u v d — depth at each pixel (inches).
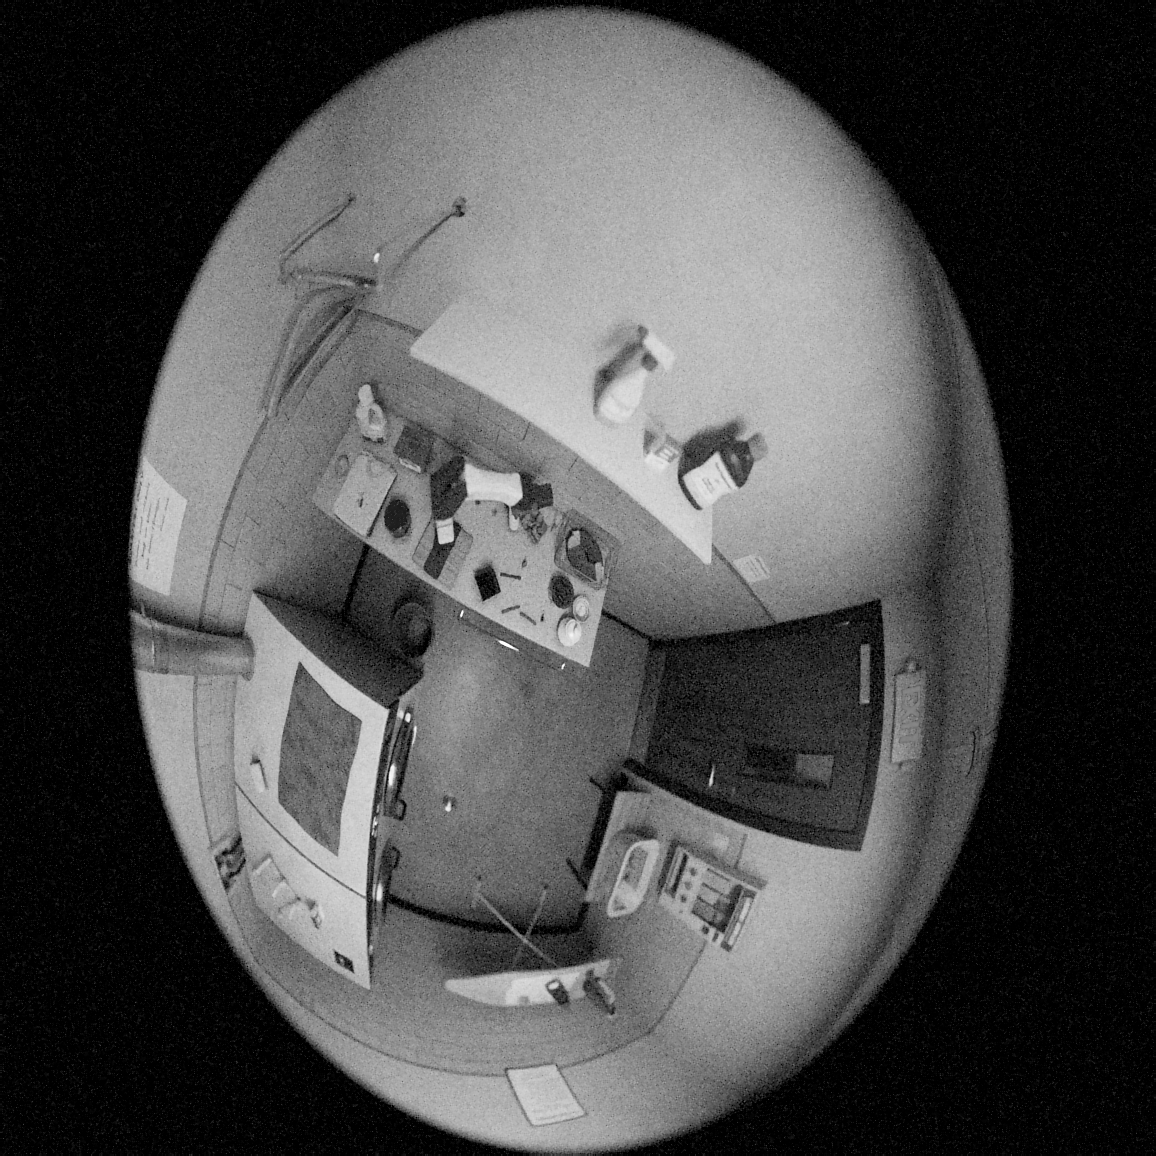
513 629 40.19
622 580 62.29
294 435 18.37
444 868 51.34
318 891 10.59
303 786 15.19
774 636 49.82
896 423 7.36
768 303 10.84
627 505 39.80
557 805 71.11
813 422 15.67
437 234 12.51
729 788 45.71
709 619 62.22
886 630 21.00
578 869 69.07
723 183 5.37
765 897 23.66
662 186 7.61
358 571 55.03
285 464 18.29
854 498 17.33
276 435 14.59
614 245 12.83
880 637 22.06
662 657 87.46
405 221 10.36
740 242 8.43
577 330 20.43
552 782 71.95
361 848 17.60
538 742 72.52
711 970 21.14
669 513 24.37
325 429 25.36
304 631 22.90
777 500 25.78
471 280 17.20
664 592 59.37
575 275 15.86
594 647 85.75
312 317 9.19
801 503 23.70
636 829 62.53
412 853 48.18
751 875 29.58
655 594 62.01
